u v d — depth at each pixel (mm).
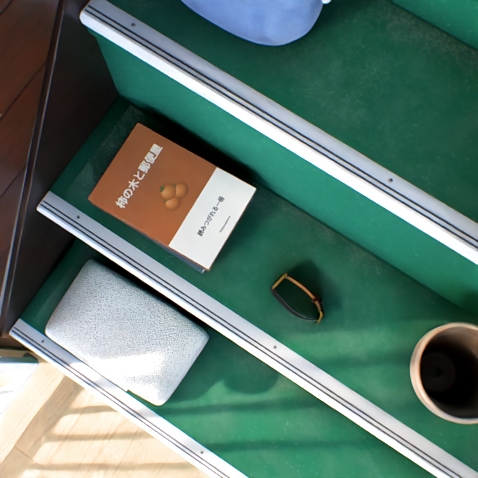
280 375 956
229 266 782
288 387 952
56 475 1121
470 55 618
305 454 929
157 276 778
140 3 632
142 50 620
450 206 582
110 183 763
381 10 630
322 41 622
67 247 995
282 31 568
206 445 933
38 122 695
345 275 779
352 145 596
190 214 754
